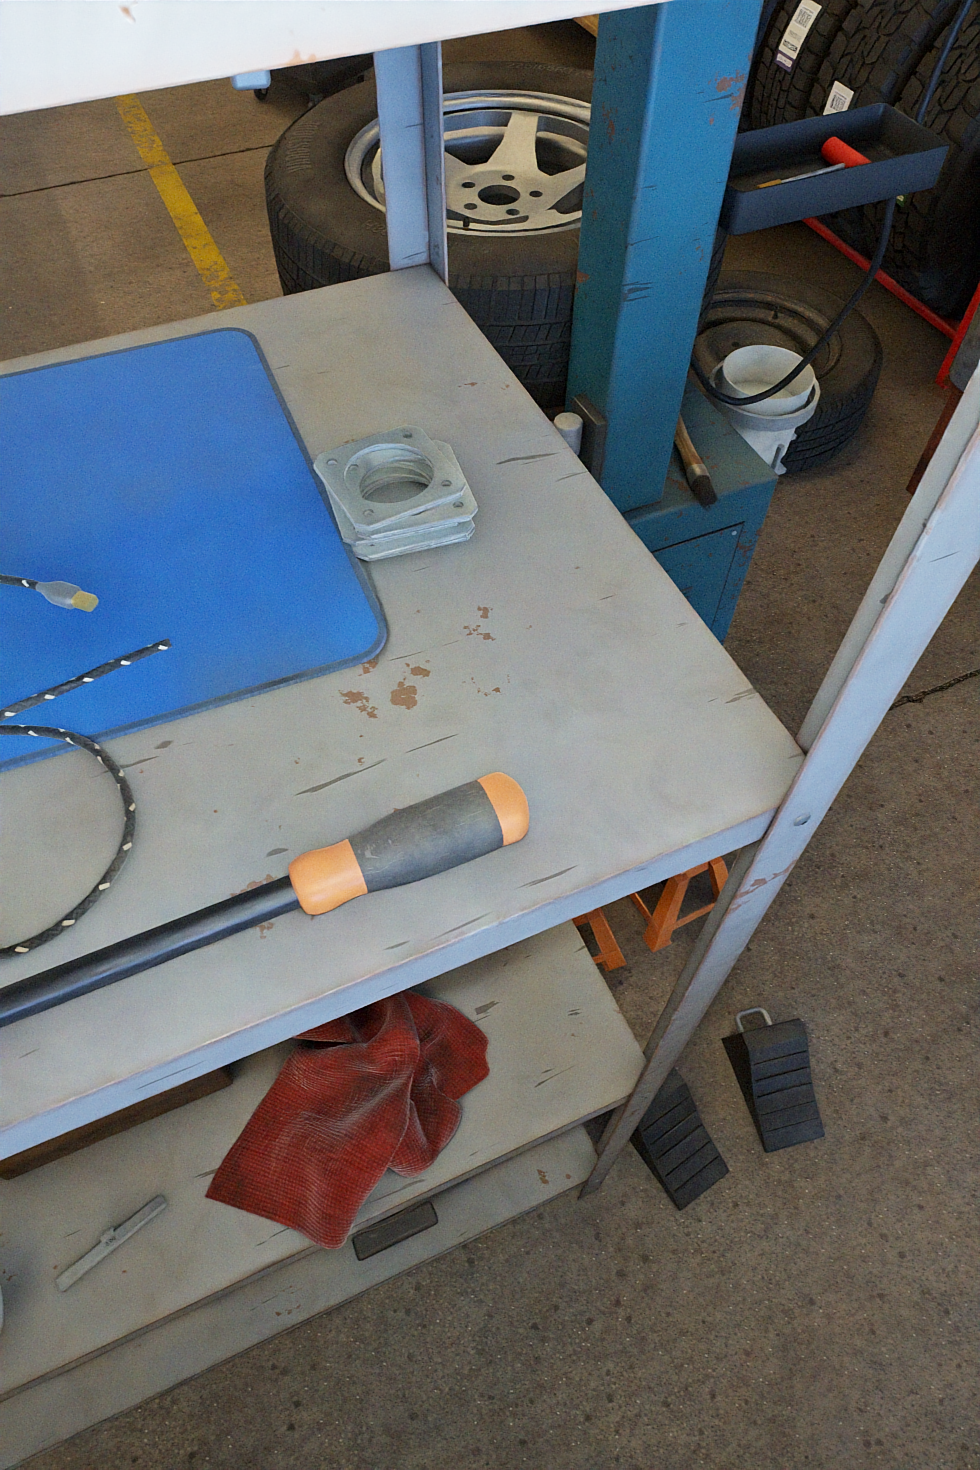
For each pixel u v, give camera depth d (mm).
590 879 443
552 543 572
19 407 642
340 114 1455
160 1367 1193
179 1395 1290
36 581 535
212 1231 855
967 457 286
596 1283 1367
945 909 1706
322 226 1272
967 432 323
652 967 1642
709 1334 1332
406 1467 1246
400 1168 862
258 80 829
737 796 469
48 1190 874
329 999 417
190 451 616
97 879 442
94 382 658
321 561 558
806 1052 1466
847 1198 1432
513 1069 938
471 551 568
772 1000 1609
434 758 482
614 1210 1422
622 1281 1369
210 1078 890
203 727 493
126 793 463
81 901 430
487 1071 933
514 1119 911
